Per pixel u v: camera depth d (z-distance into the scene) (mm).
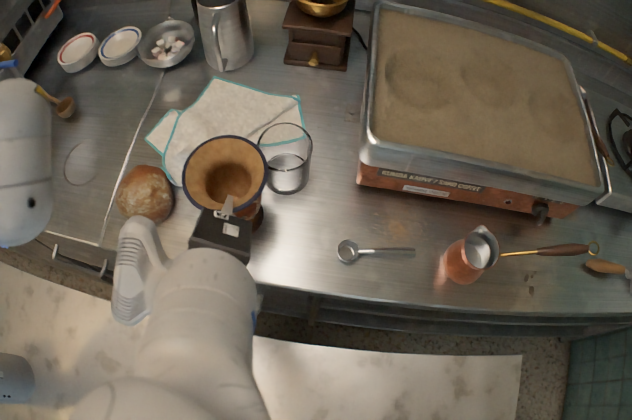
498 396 532
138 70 733
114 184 625
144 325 577
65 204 608
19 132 166
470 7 729
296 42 679
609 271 542
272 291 655
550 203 546
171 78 721
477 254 583
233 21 620
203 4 636
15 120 163
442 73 572
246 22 651
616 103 648
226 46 664
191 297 217
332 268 576
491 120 523
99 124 677
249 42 694
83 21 821
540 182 482
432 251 588
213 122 665
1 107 153
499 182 507
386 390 545
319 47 681
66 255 853
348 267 577
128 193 552
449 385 545
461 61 567
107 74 732
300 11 656
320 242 592
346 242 578
